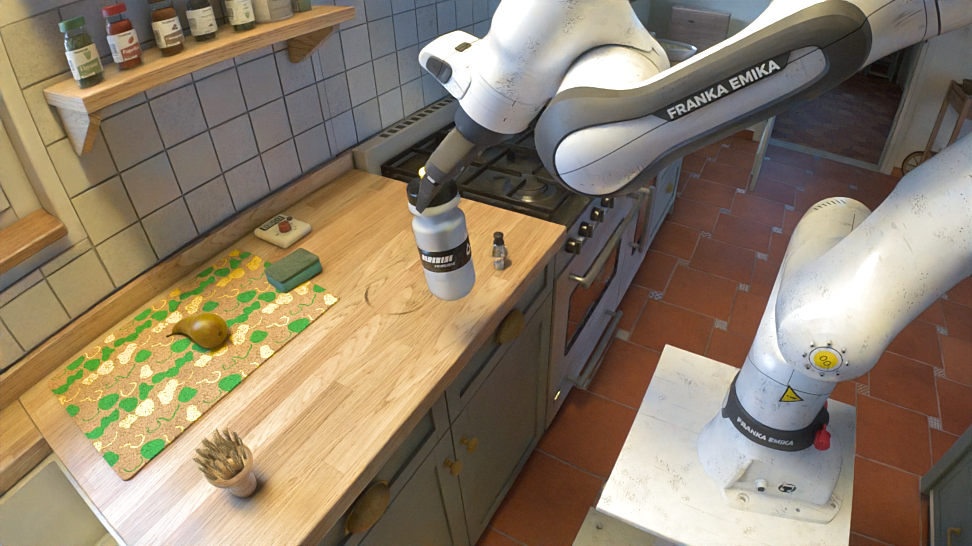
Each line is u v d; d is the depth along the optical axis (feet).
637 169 1.231
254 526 1.860
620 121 1.154
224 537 1.811
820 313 1.291
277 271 3.040
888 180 10.510
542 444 5.495
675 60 7.181
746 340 6.662
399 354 2.638
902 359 6.198
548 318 4.135
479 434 3.575
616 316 6.049
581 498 4.955
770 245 8.452
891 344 6.440
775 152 11.568
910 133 9.981
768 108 1.048
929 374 5.939
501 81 1.463
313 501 1.965
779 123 13.137
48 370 2.457
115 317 2.802
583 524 4.688
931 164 1.218
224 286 3.095
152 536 1.781
